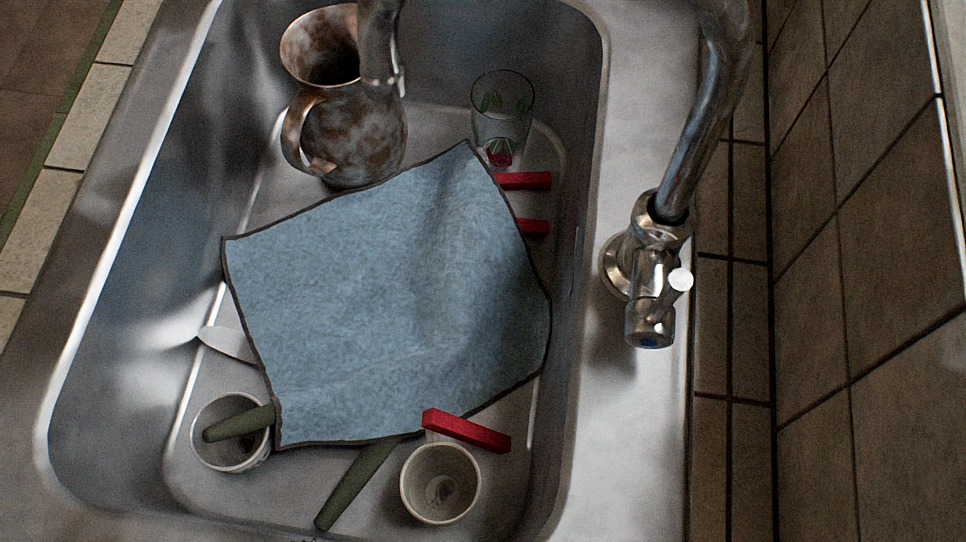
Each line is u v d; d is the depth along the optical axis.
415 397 0.659
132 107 0.613
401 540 0.625
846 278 0.421
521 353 0.696
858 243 0.412
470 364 0.689
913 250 0.352
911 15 0.386
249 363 0.692
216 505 0.636
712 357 0.524
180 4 0.664
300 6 0.728
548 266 0.738
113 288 0.562
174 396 0.664
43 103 1.737
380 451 0.641
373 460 0.637
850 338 0.406
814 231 0.479
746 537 0.471
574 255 0.600
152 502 0.588
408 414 0.655
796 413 0.468
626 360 0.520
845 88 0.460
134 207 0.579
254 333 0.686
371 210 0.763
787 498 0.463
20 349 0.520
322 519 0.619
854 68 0.450
